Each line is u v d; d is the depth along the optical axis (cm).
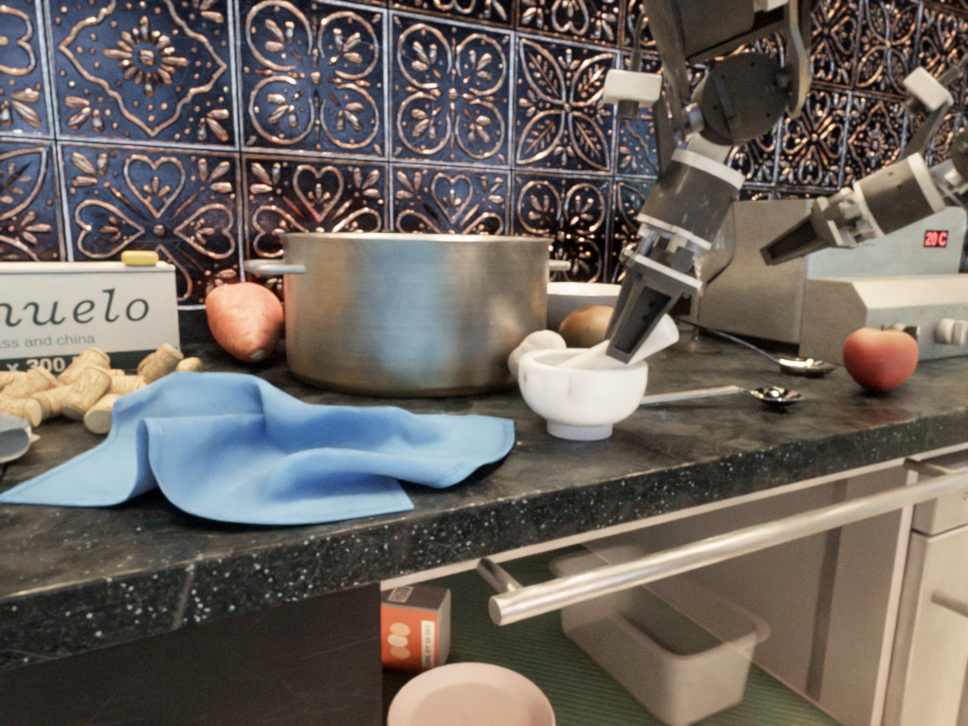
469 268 63.6
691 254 41.4
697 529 96.9
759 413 62.1
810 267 89.5
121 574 31.8
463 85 104.4
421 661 83.9
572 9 110.6
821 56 139.7
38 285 68.9
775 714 79.1
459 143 105.5
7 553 33.4
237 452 45.8
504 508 41.4
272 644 38.0
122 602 31.9
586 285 109.6
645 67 119.6
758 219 95.0
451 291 63.3
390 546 38.1
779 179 140.5
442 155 104.9
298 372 69.8
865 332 70.8
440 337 63.9
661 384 73.1
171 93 86.1
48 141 80.7
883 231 61.3
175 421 40.3
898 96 153.2
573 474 45.7
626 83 46.4
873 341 69.4
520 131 110.4
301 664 39.0
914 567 72.3
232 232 92.5
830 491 78.0
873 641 74.8
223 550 34.2
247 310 78.6
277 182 93.9
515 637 93.0
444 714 70.7
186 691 36.2
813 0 40.5
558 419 51.8
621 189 121.9
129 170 85.5
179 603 33.2
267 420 48.0
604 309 79.8
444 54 102.0
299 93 93.0
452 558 40.2
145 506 39.3
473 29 103.4
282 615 38.0
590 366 52.4
